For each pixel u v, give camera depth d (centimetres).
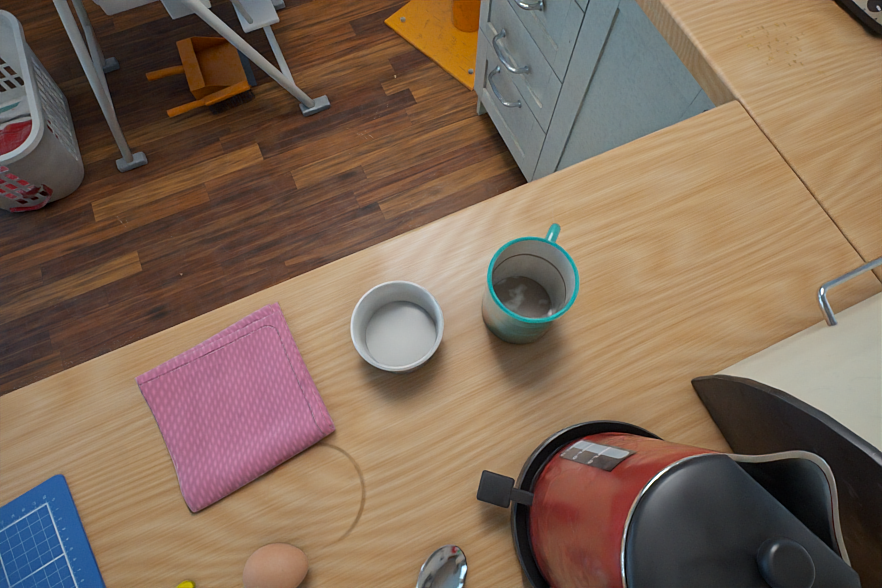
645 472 27.7
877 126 59.2
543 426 47.6
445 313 51.2
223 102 169.0
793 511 28.5
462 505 45.2
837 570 24.1
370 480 45.9
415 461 46.5
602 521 28.2
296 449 45.6
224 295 146.3
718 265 53.2
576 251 53.6
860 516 34.8
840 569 24.2
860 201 55.8
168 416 46.9
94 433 47.1
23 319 143.5
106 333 142.3
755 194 56.0
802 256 53.6
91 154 161.9
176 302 145.5
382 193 157.8
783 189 56.3
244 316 51.0
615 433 41.6
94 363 49.3
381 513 45.0
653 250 53.7
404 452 46.7
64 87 170.6
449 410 48.0
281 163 161.2
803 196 56.0
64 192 154.5
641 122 87.0
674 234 54.3
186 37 178.2
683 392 48.7
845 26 64.2
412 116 167.6
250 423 46.7
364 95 170.3
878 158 57.7
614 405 48.3
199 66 173.5
